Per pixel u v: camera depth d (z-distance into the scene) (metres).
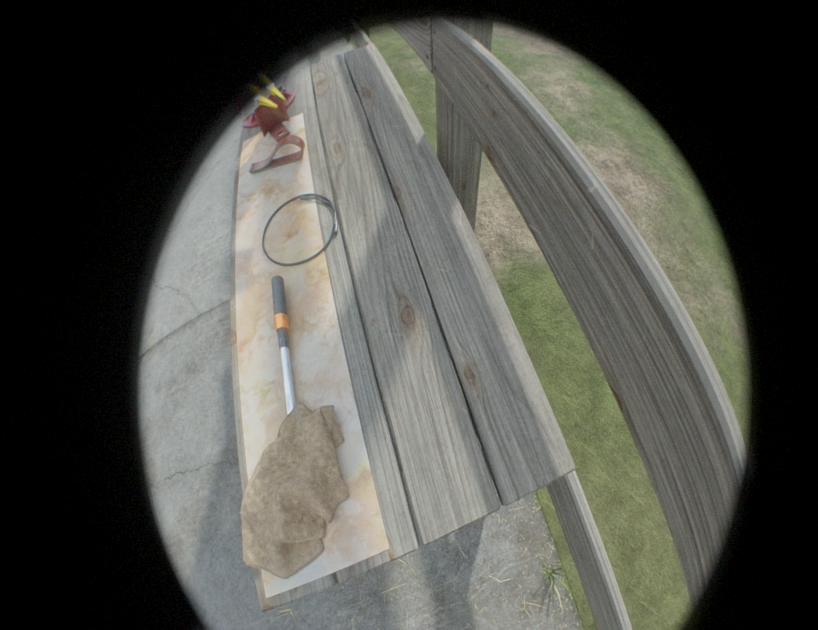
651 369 0.284
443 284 0.545
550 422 0.463
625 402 0.339
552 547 0.966
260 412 0.471
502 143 0.430
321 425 0.424
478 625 0.896
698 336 0.233
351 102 0.753
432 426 0.463
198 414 1.117
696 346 0.230
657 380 0.279
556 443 0.453
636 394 0.316
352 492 0.432
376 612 0.909
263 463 0.393
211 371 1.177
